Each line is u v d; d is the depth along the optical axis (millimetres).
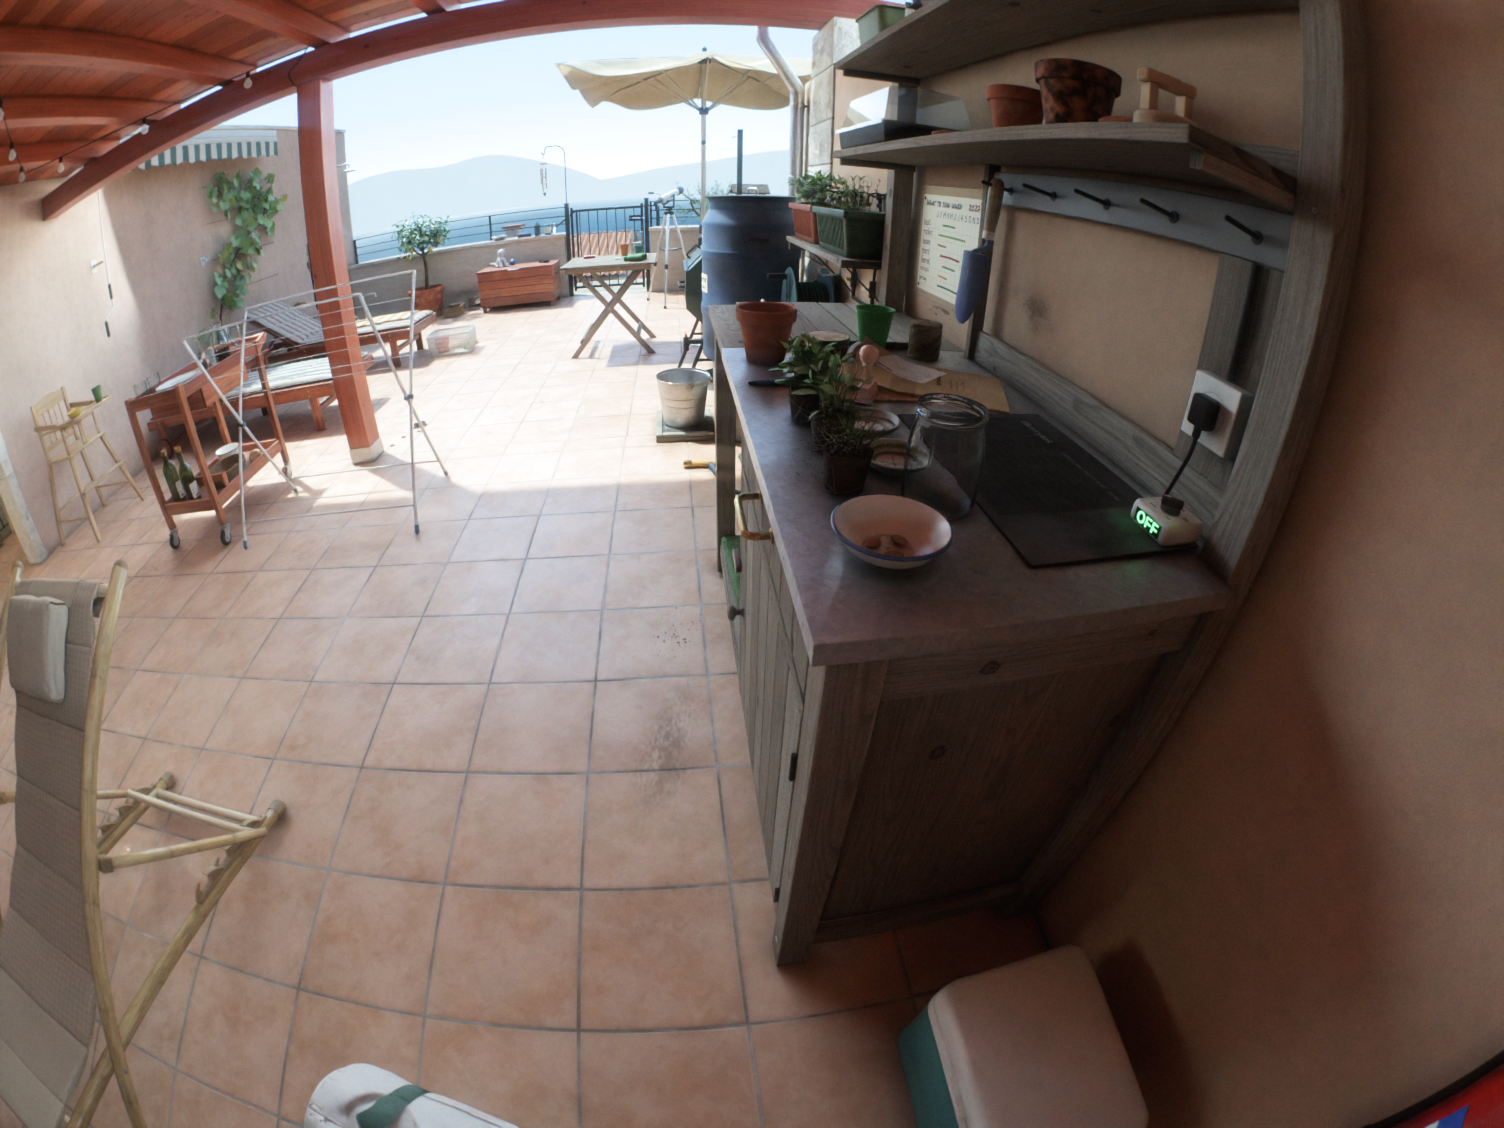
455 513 2427
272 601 1859
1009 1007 631
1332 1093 228
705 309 2791
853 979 959
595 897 1104
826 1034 862
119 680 1380
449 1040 783
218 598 1845
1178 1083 504
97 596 673
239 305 3819
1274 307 472
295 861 1042
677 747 1466
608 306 4238
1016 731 702
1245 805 557
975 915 1059
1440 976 172
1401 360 330
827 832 689
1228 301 542
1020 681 646
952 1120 560
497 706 1547
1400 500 355
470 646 1744
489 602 1930
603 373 4063
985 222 1022
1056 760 764
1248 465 515
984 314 1206
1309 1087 270
